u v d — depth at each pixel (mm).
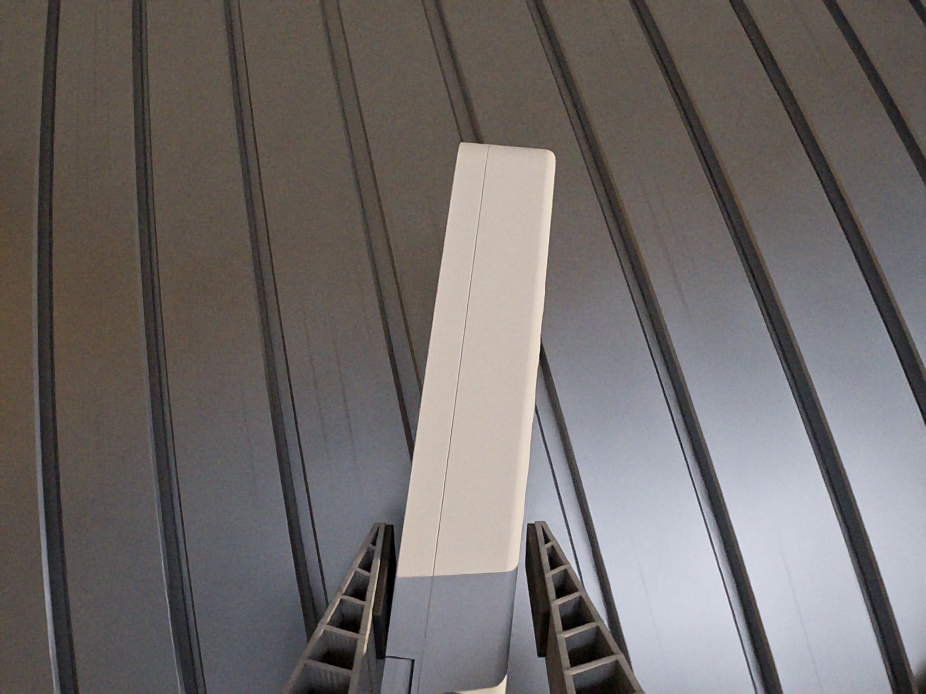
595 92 298
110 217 287
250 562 240
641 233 275
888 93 297
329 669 116
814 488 241
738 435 248
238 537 243
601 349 260
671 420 251
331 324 267
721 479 243
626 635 228
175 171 293
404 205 283
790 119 305
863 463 243
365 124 296
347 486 247
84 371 265
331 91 303
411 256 275
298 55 310
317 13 318
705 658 224
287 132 297
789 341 262
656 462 246
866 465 242
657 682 222
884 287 266
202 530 244
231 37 328
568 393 255
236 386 261
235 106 306
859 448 244
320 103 301
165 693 226
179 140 298
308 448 252
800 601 228
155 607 235
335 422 255
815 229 273
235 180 290
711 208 278
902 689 224
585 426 251
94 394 262
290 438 266
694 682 222
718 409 251
